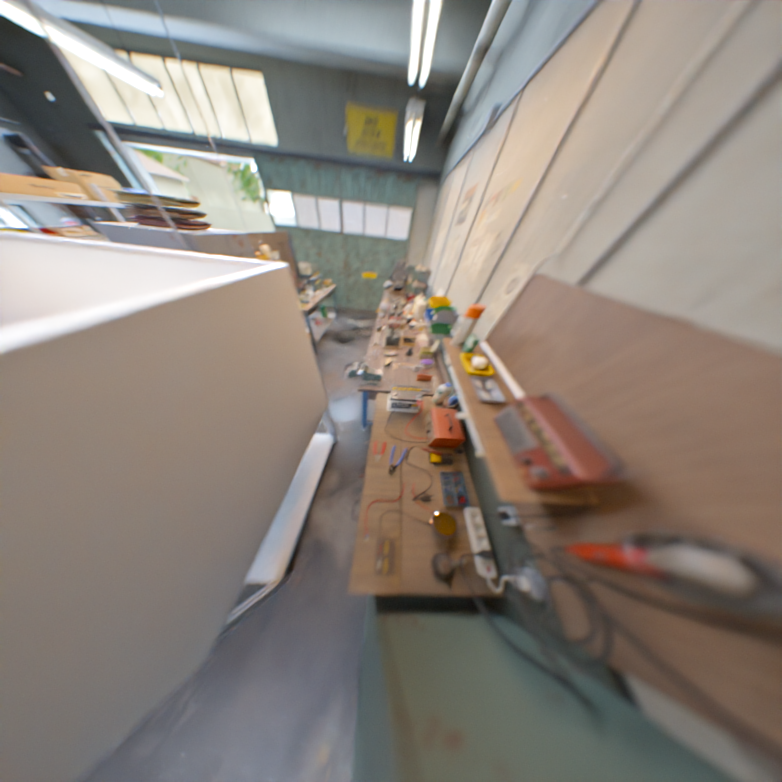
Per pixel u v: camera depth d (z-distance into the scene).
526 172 0.869
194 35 1.872
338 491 1.629
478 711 0.323
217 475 0.477
